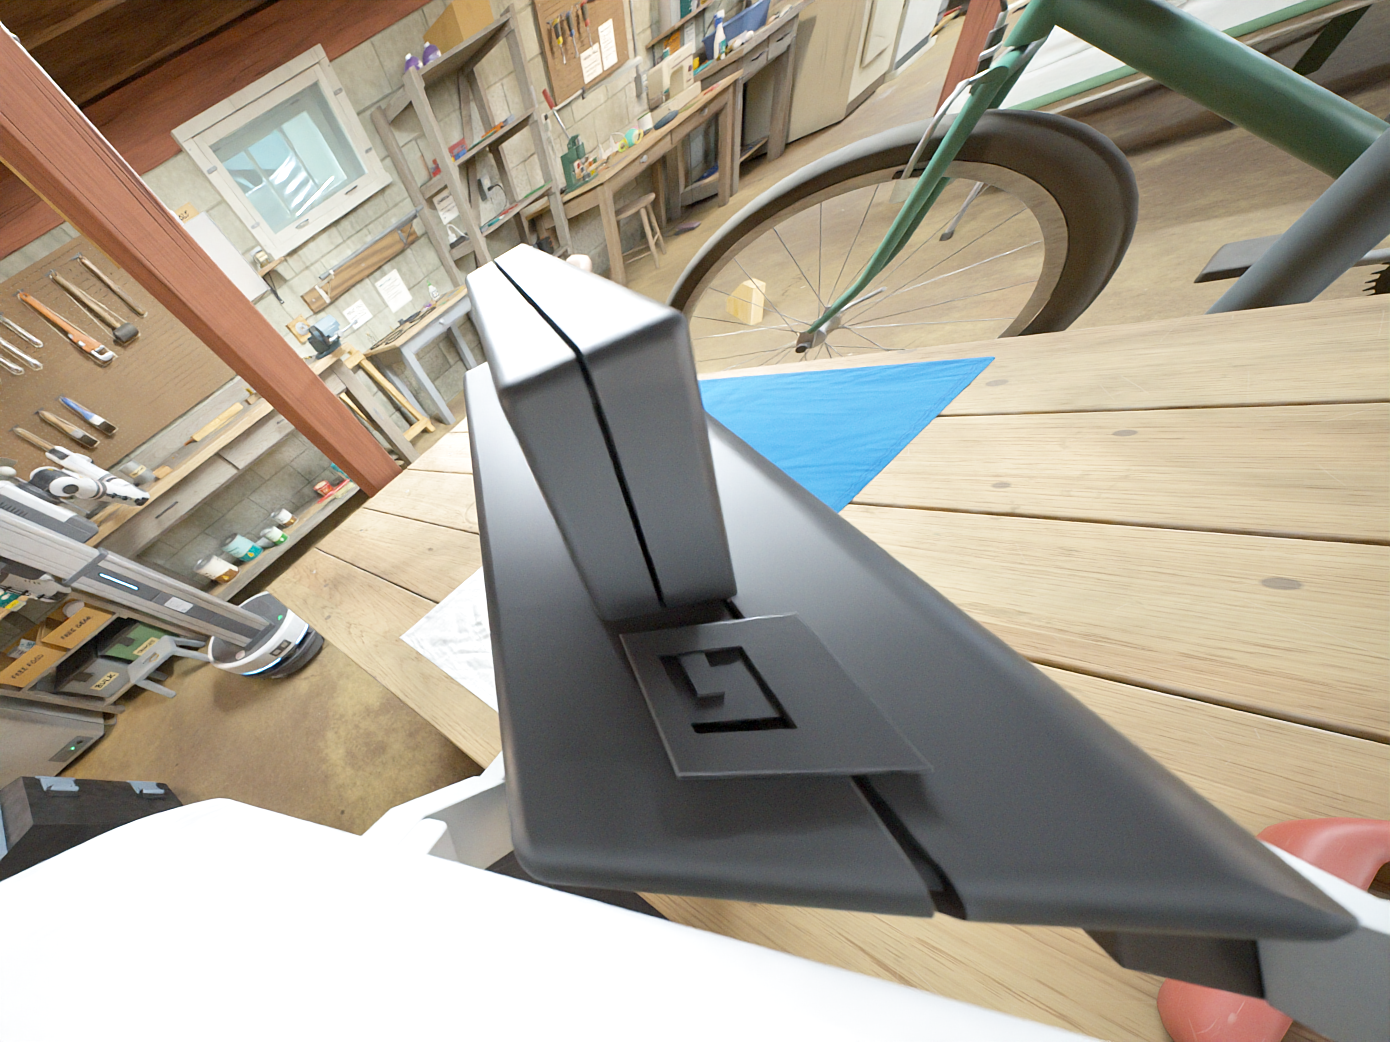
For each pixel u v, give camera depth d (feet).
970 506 0.937
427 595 1.651
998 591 0.814
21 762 6.465
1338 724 0.554
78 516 4.142
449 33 6.207
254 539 8.895
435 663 1.386
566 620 0.237
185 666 7.526
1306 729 0.562
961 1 11.293
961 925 0.587
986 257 4.821
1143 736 0.620
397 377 8.763
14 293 5.340
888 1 8.845
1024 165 1.730
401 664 1.463
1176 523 0.759
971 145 1.747
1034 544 0.836
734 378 1.637
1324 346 0.826
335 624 1.821
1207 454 0.802
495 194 8.476
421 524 2.041
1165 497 0.789
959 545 0.897
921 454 1.072
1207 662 0.638
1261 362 0.858
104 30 4.727
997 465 0.968
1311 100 1.359
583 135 9.000
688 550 0.185
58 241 5.414
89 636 6.548
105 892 0.185
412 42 6.579
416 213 7.111
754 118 10.769
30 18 3.781
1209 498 0.759
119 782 5.076
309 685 5.495
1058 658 0.715
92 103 5.171
